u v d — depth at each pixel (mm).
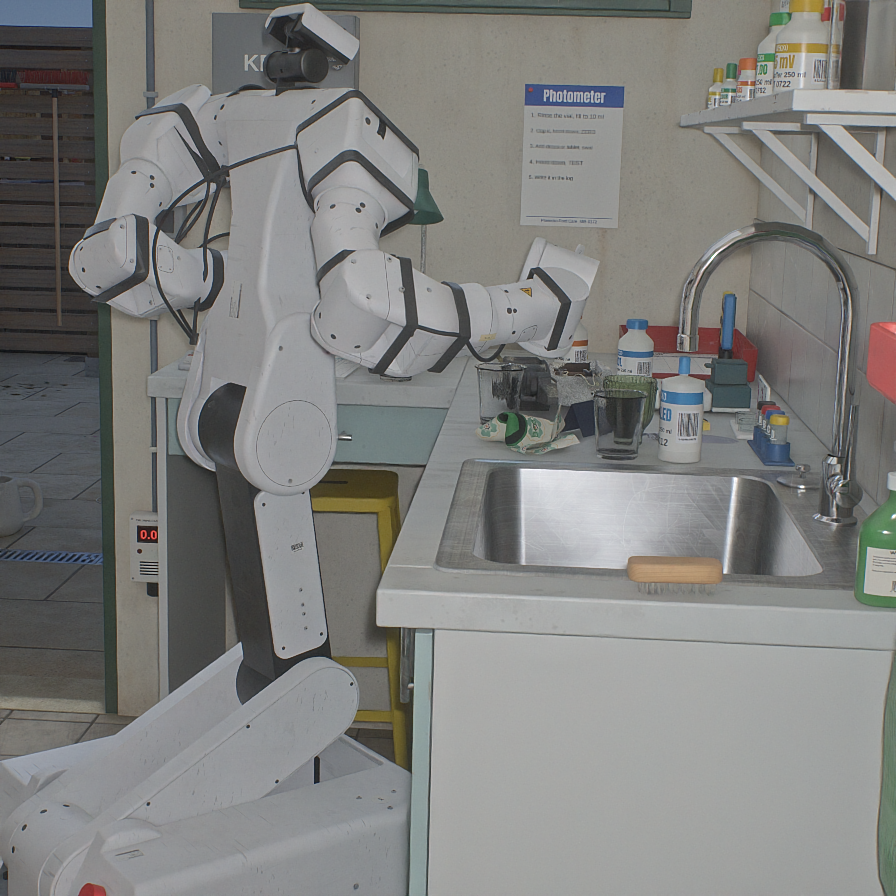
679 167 3224
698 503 2099
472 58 3209
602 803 1548
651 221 3250
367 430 2840
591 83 3203
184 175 2291
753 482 2079
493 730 1541
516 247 3281
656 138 3216
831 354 2289
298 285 2185
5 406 7498
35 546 4982
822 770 1526
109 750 2270
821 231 2454
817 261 2440
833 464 1808
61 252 8318
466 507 1860
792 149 2786
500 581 1558
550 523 2116
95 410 7456
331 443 2204
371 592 3456
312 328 1884
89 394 7907
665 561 1524
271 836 2126
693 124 2398
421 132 3246
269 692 2257
